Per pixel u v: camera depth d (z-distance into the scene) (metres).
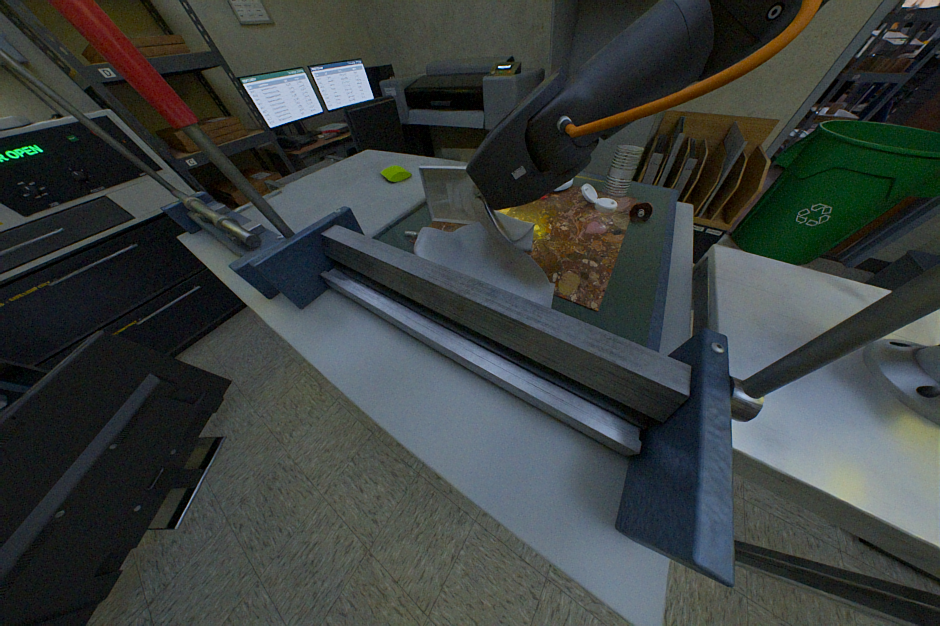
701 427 0.140
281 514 0.871
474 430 0.238
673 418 0.172
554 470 0.211
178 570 0.772
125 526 0.747
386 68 2.066
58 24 1.008
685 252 0.393
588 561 0.170
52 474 0.631
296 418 1.115
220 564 0.780
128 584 0.750
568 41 1.441
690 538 0.111
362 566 0.768
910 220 1.239
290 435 1.064
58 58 1.035
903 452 0.171
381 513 0.864
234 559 0.788
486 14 1.630
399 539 0.812
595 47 1.451
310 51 1.867
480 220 0.302
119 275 1.067
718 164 1.340
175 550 0.808
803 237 1.384
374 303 0.310
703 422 0.141
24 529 0.572
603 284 0.309
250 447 1.036
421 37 1.957
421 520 0.845
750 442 0.186
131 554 0.802
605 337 0.197
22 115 1.021
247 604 0.715
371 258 0.295
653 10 0.148
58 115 0.956
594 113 0.179
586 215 0.421
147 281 1.155
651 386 0.173
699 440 0.136
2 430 0.563
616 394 0.191
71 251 0.936
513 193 0.245
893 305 0.090
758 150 1.343
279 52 1.715
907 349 0.206
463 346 0.267
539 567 0.744
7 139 0.725
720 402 0.148
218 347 1.427
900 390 0.194
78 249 0.950
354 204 0.595
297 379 1.251
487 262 0.350
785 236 1.441
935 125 1.274
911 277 0.996
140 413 0.821
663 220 0.403
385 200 0.594
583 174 0.547
